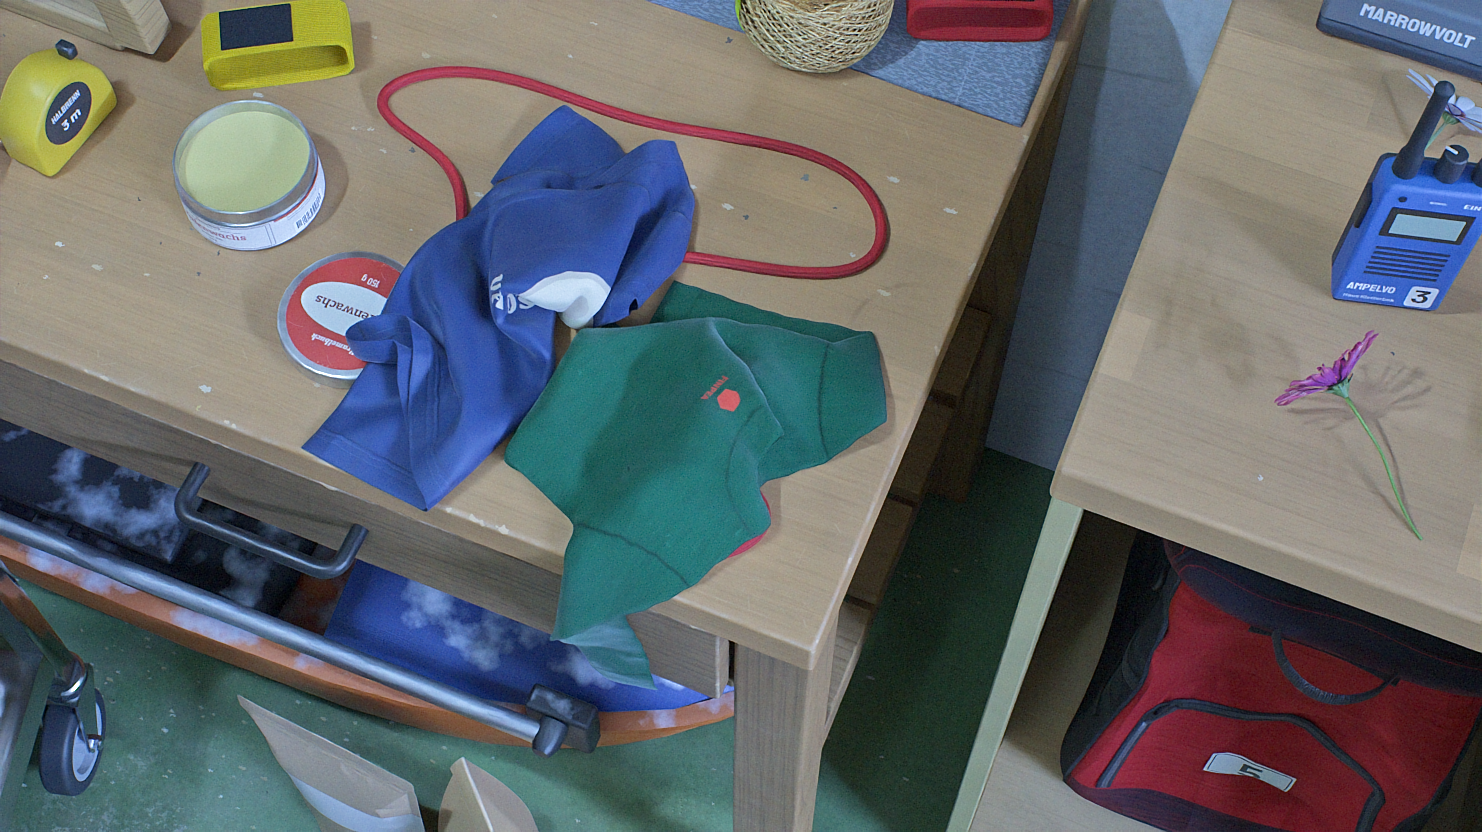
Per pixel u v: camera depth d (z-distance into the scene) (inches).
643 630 48.00
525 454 46.16
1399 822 63.70
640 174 49.31
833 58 51.06
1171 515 42.16
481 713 67.56
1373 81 47.12
